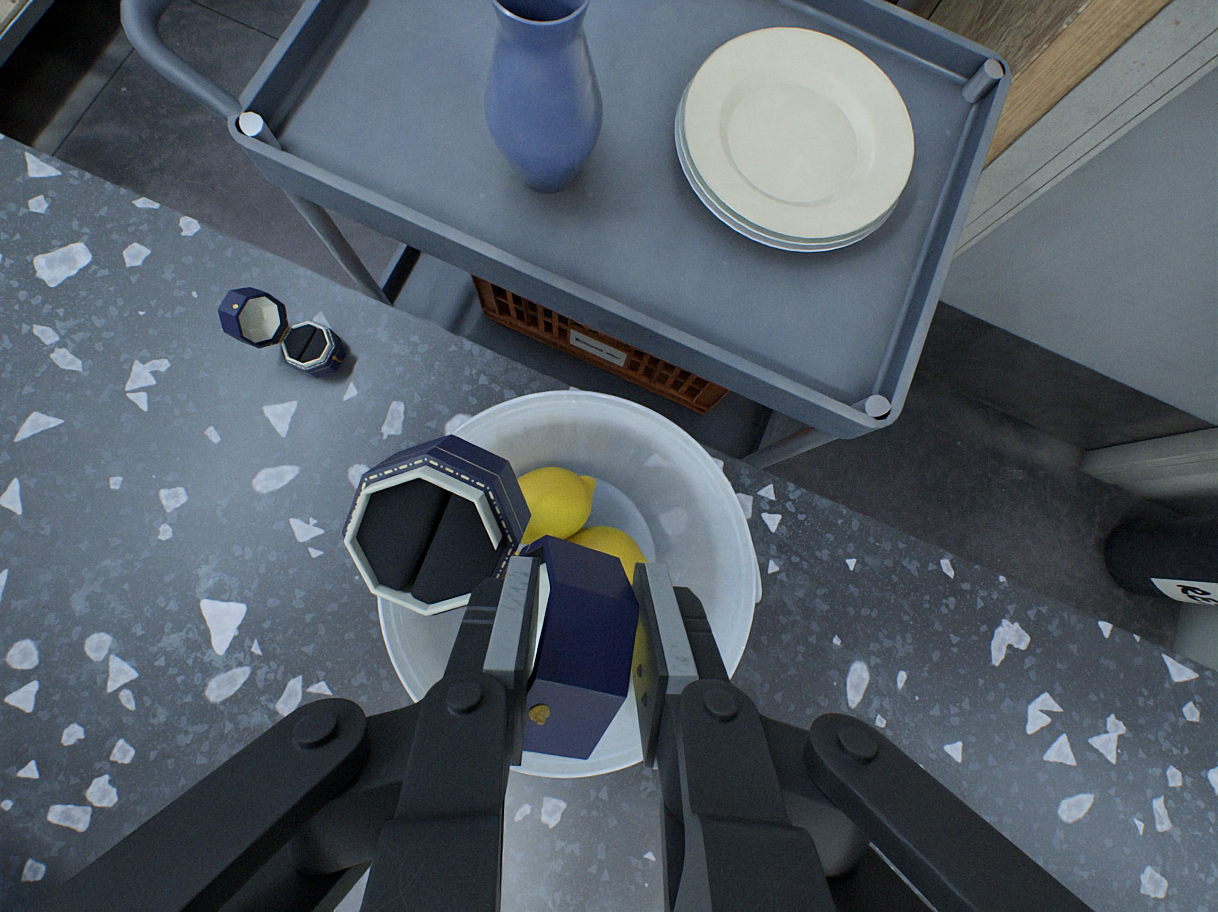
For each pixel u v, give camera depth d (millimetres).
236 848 53
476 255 460
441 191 491
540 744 99
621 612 103
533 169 441
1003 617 470
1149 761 459
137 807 390
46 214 458
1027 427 1454
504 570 133
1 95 1365
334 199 474
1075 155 715
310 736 64
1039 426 1437
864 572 466
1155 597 1355
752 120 512
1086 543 1411
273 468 438
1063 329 1088
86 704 398
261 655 414
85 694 399
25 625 404
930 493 1397
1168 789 457
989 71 531
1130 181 776
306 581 426
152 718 400
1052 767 451
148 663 406
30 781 387
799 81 521
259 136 457
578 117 407
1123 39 590
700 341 456
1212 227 788
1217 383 1053
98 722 397
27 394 432
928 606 466
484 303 784
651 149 518
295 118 491
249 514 431
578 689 95
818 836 70
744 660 445
